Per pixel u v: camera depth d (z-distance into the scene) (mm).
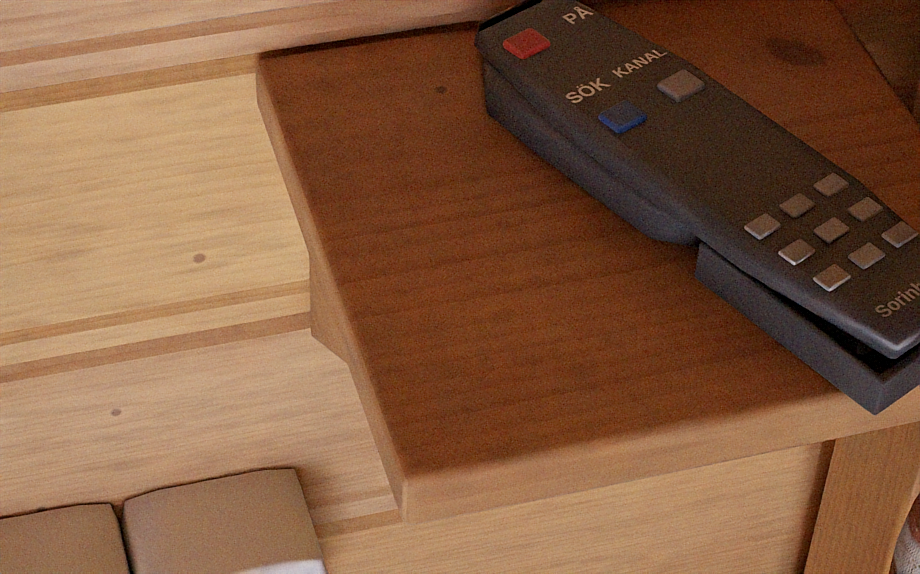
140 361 681
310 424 726
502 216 561
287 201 652
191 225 647
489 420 508
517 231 557
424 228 557
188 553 706
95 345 671
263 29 604
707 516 830
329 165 574
